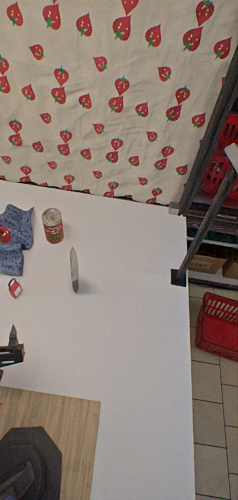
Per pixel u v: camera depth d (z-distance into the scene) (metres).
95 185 1.173
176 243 1.122
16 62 0.832
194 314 1.954
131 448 0.761
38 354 0.864
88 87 0.864
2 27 0.769
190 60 0.771
